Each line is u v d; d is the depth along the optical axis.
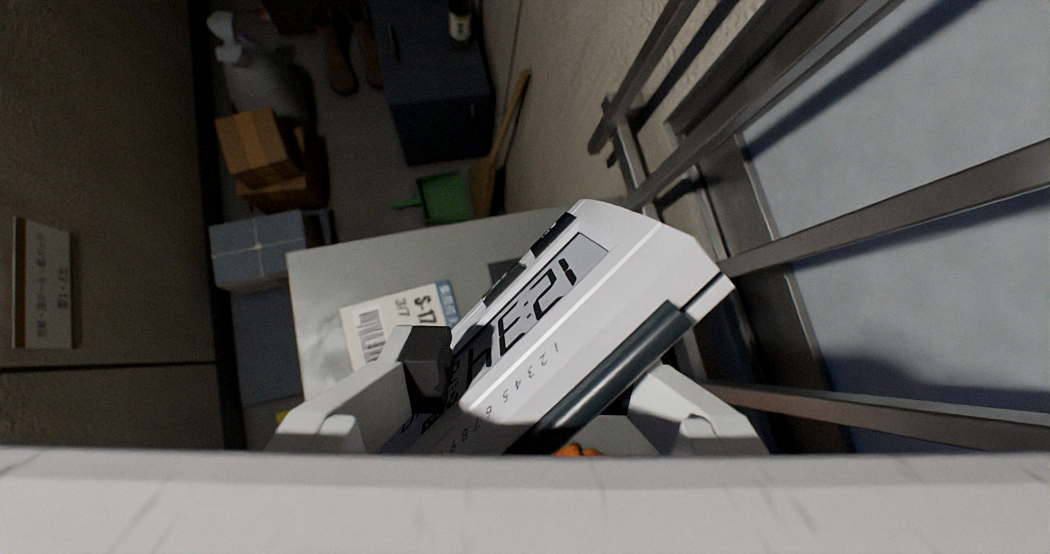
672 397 0.080
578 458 0.057
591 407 0.074
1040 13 0.172
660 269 0.073
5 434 0.608
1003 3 0.182
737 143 0.356
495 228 0.480
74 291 0.774
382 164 1.522
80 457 0.053
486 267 0.468
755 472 0.054
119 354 0.848
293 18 1.506
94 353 0.790
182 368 1.031
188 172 1.227
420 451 0.092
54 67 0.824
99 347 0.804
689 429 0.069
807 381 0.331
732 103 0.248
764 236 0.347
